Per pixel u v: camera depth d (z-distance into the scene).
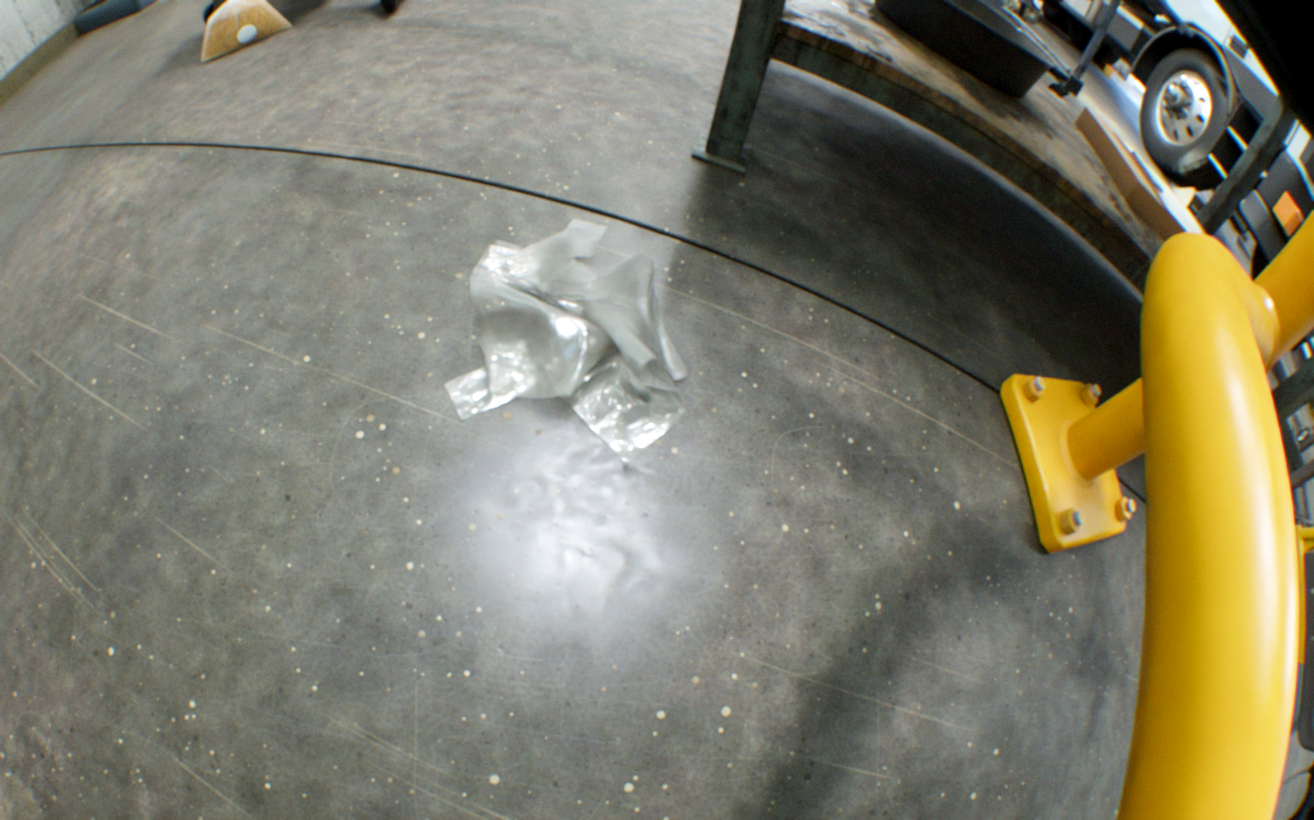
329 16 0.910
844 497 0.450
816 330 0.521
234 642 0.409
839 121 0.699
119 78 0.958
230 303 0.551
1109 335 0.543
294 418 0.490
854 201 0.610
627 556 0.436
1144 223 0.341
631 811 0.356
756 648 0.403
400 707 0.392
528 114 0.673
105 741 0.363
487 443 0.476
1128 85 3.459
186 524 0.450
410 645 0.411
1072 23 2.531
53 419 0.503
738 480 0.459
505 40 0.786
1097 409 0.376
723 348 0.511
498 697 0.395
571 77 0.719
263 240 0.589
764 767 0.364
